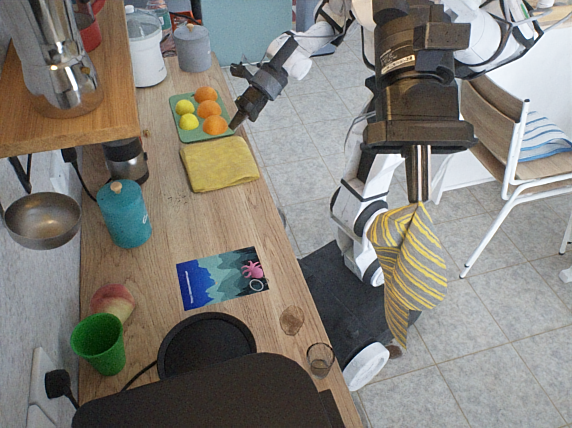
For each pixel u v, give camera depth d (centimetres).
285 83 133.2
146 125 141.0
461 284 211.0
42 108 66.9
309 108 310.8
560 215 242.2
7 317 61.0
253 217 114.2
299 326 93.1
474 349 188.5
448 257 222.0
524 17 70.1
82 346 81.9
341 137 288.4
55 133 65.6
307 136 288.9
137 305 96.3
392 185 257.6
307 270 190.5
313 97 320.4
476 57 68.6
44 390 65.5
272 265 103.8
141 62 149.7
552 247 226.9
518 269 217.2
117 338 85.8
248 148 131.4
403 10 50.6
